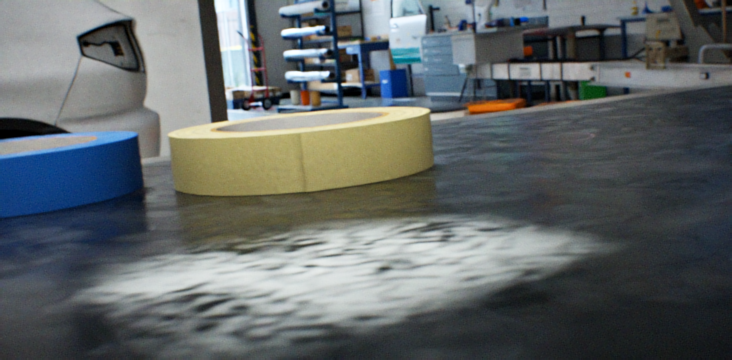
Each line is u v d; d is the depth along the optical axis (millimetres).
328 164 395
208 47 7712
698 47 6089
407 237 289
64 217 385
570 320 194
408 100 13918
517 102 6634
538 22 11936
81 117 3461
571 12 11404
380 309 214
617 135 496
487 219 305
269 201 380
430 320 203
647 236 262
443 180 395
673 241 254
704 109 589
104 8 3605
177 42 7597
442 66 12656
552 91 11928
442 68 12663
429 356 180
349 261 261
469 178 394
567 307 203
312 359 184
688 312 193
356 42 14898
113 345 205
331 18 12644
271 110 14390
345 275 246
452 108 5327
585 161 413
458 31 12184
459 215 316
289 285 243
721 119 527
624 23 9871
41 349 206
